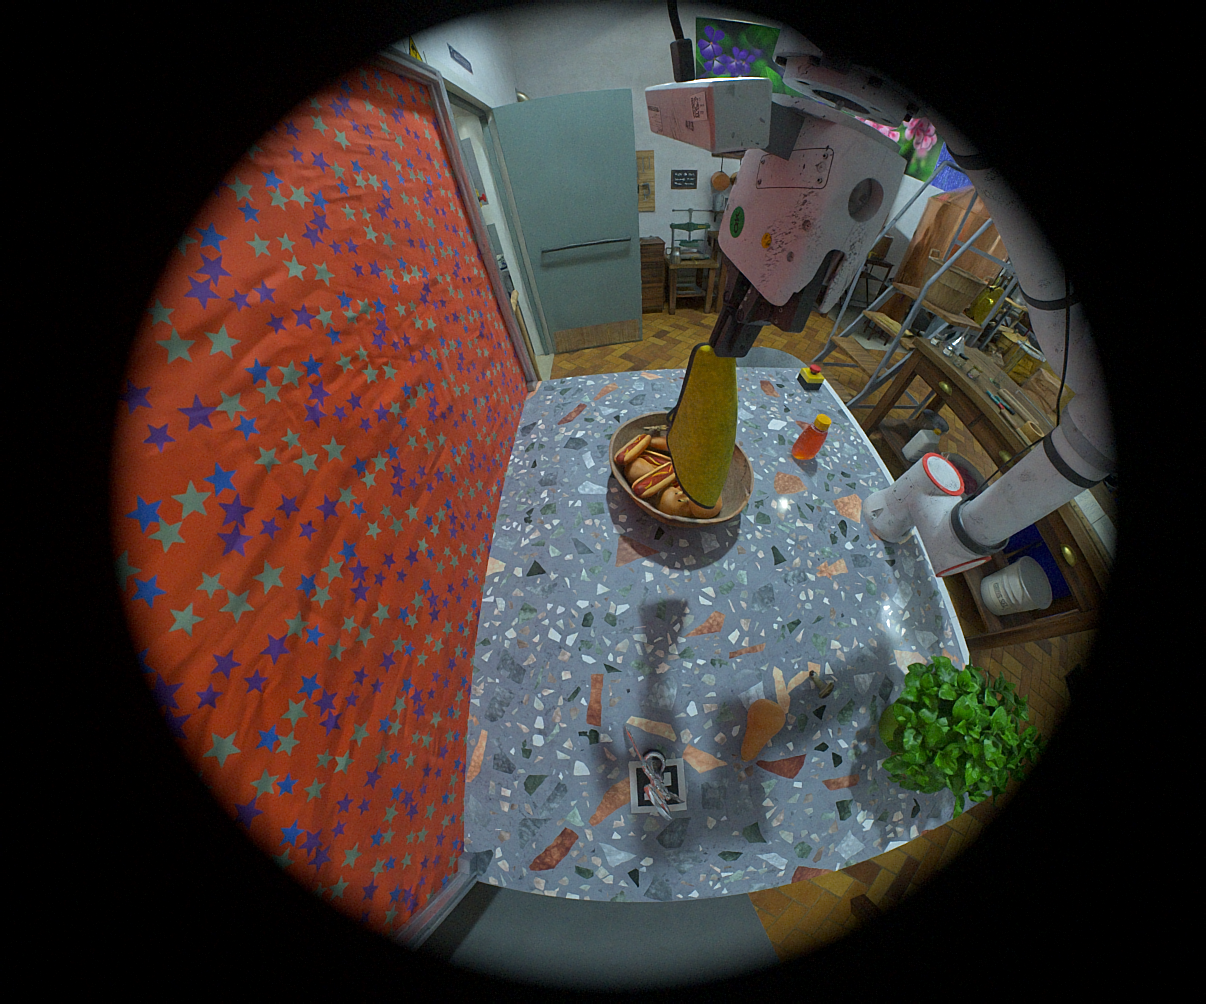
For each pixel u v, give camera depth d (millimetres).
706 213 2451
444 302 469
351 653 250
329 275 219
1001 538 265
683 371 971
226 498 140
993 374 887
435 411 467
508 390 810
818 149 67
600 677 484
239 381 146
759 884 238
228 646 122
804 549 578
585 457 783
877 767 311
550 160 1290
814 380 838
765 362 1988
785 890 536
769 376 928
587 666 497
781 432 774
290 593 192
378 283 300
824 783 321
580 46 1031
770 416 814
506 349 791
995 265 1260
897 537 532
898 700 305
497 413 733
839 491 647
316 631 213
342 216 210
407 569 375
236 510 149
